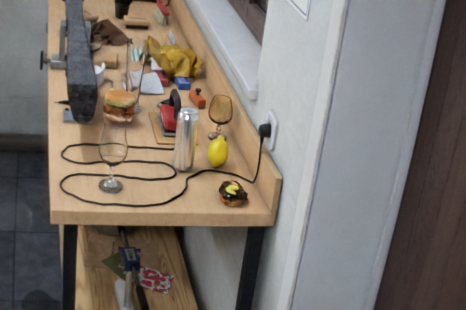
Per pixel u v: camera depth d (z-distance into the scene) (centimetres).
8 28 377.2
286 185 201.1
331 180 180.8
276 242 207.8
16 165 391.3
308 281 191.9
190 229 315.1
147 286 290.4
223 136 225.3
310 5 186.5
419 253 178.3
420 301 176.7
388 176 185.2
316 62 182.1
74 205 191.8
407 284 183.5
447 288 165.0
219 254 267.7
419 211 179.1
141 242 316.4
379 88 173.9
